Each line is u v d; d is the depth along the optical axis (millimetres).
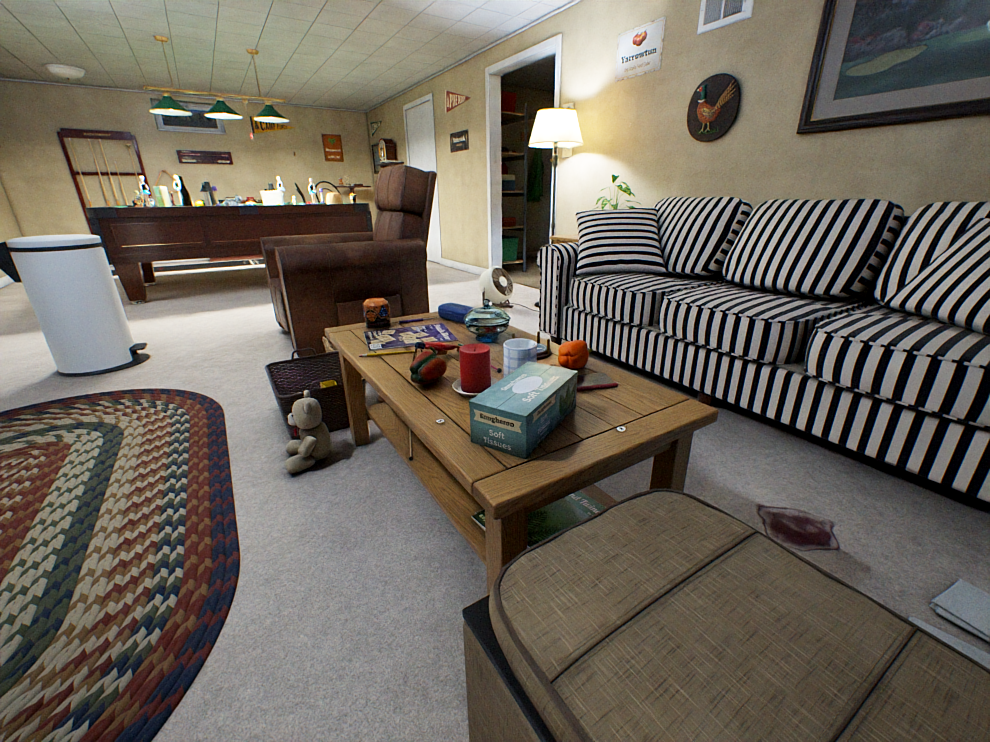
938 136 1798
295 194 7024
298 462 1457
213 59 4490
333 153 7136
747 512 1276
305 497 1357
